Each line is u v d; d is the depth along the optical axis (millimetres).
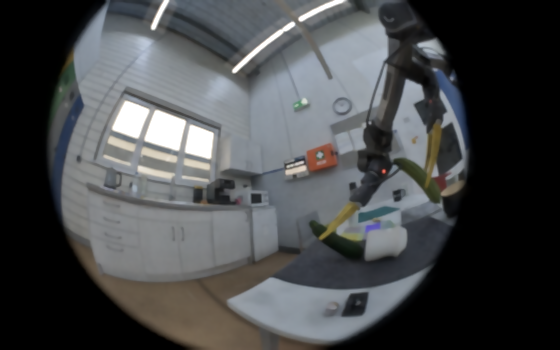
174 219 896
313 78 2107
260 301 120
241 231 1374
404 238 90
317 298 100
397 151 919
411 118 775
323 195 1526
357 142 1351
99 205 380
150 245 614
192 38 2437
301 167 1829
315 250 330
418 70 65
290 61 2704
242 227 1408
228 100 2836
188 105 1996
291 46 2841
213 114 2381
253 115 3146
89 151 579
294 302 106
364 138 251
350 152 1398
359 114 1385
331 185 1488
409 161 142
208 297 505
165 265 608
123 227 497
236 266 1158
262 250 1433
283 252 1604
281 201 1967
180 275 677
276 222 1838
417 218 145
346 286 100
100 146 773
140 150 1275
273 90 2859
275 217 1861
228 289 679
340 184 1403
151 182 1233
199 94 2244
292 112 2293
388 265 82
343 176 1403
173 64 1887
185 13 1616
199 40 2559
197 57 2442
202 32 2110
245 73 3915
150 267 490
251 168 2236
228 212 1354
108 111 869
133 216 617
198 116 2117
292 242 1586
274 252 1568
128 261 360
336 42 1805
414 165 123
